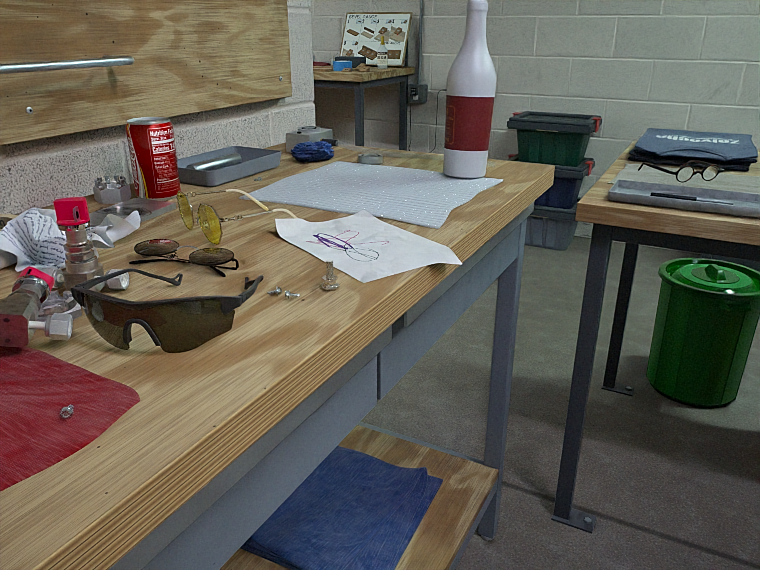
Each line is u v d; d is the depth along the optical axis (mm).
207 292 641
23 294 531
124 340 512
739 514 1600
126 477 381
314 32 3996
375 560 1162
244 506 539
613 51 3242
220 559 522
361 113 3357
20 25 836
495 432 1393
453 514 1294
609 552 1485
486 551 1488
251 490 544
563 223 3343
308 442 618
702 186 1369
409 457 1463
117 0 958
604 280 1324
